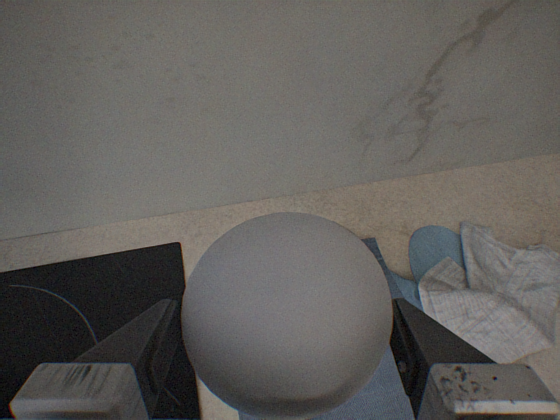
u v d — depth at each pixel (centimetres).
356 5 25.3
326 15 25.4
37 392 7.7
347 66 29.4
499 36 30.7
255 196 41.1
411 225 41.1
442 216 42.2
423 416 8.6
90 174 32.3
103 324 32.2
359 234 39.9
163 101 27.9
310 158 37.9
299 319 8.2
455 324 32.8
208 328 9.1
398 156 41.5
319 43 27.0
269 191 41.0
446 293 32.8
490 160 47.3
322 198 42.4
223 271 9.3
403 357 9.7
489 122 40.4
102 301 33.3
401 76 31.7
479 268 36.9
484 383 7.6
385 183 44.4
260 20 24.5
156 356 9.5
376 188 43.9
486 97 36.7
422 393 8.9
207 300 9.3
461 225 40.4
